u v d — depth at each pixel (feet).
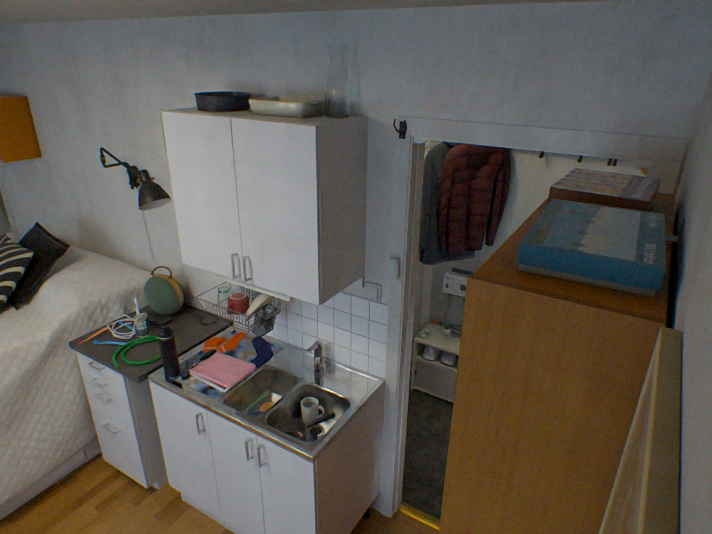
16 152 10.633
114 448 9.356
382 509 8.962
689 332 1.730
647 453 1.349
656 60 4.666
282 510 7.167
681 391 1.578
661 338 1.856
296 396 7.663
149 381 7.958
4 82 10.874
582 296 2.454
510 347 2.655
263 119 6.029
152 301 9.350
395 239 6.855
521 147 5.575
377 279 7.286
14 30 10.008
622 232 2.842
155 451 9.160
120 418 8.767
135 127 9.029
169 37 7.838
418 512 9.042
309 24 6.460
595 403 2.508
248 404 7.986
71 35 9.106
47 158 10.997
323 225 6.139
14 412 8.279
